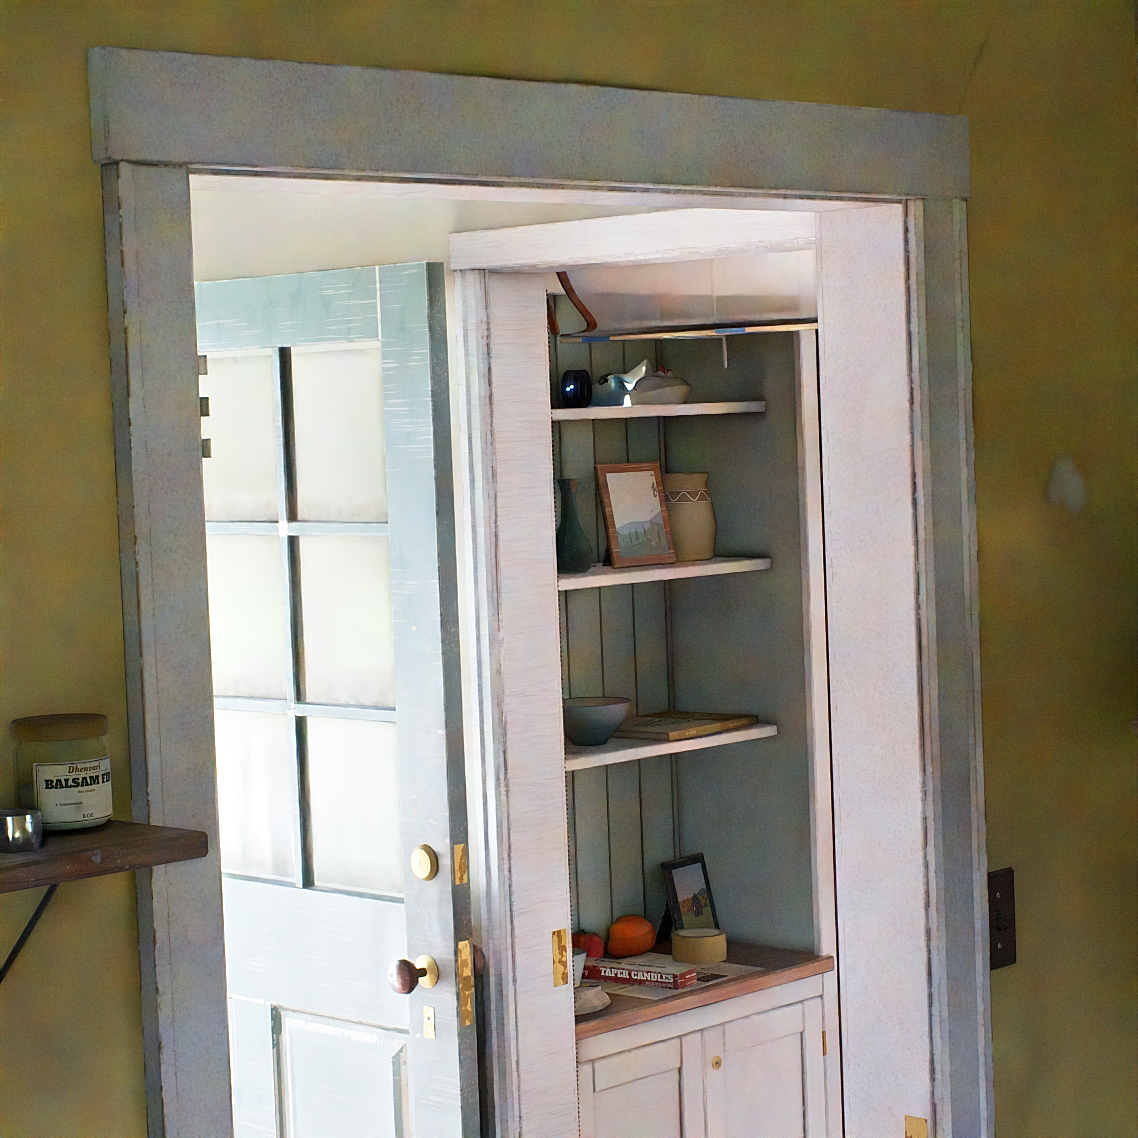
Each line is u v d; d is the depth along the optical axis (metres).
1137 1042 3.461
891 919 3.177
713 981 4.858
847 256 3.156
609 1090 4.650
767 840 5.144
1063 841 3.339
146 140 2.317
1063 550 3.332
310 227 4.550
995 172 3.223
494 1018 4.340
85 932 2.311
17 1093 2.265
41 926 2.280
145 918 2.341
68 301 2.291
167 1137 2.345
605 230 4.051
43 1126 2.284
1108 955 3.412
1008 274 3.244
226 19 2.407
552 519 4.381
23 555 2.263
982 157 3.204
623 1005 4.696
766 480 5.086
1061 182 3.319
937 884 3.137
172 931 2.354
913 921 3.155
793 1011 4.982
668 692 5.273
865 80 3.047
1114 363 3.406
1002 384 3.238
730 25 2.884
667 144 2.781
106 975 2.327
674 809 5.291
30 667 2.269
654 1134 4.732
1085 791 3.372
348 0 2.507
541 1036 4.369
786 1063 4.982
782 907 5.130
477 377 4.270
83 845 2.116
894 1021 3.184
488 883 4.328
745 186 2.867
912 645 3.129
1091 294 3.368
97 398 2.314
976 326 3.200
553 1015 4.387
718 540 5.179
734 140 2.854
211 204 4.728
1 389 2.245
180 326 2.352
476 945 4.320
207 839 2.164
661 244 3.975
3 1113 2.255
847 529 3.183
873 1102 3.214
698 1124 4.801
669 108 2.782
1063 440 3.329
